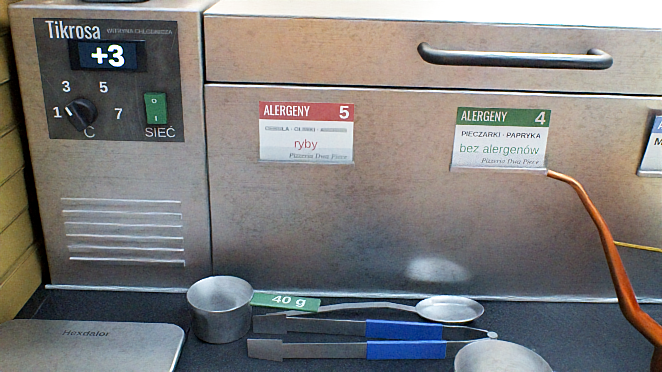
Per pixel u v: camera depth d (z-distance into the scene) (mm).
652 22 576
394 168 597
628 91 573
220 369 538
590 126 581
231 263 635
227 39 555
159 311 613
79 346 531
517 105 574
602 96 571
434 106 574
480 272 639
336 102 573
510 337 591
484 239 625
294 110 574
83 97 570
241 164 595
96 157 593
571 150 590
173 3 565
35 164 595
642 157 593
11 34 551
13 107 592
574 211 614
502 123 579
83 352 524
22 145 605
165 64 559
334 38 555
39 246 646
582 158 593
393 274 640
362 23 550
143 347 533
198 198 608
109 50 552
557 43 556
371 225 619
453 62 519
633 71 566
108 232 622
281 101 572
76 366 508
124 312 610
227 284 608
